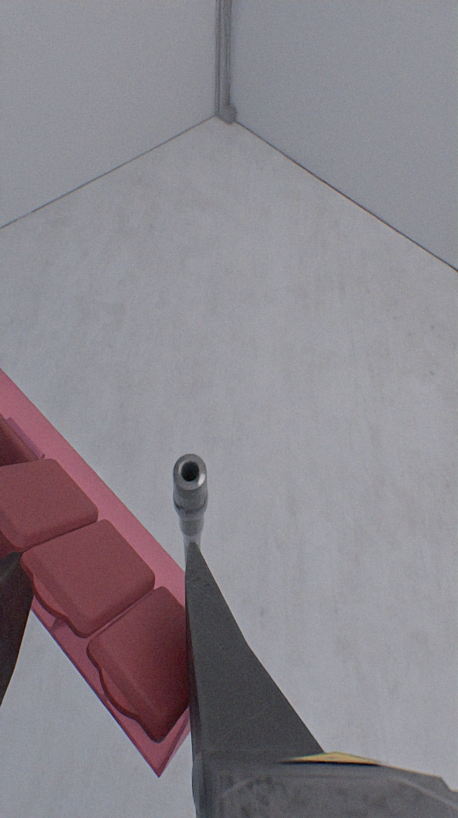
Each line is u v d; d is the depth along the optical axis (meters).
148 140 0.876
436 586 0.487
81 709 0.419
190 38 0.849
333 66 0.762
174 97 0.877
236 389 0.607
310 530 0.512
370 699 0.432
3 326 0.647
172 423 0.577
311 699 0.430
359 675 0.442
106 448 0.555
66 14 0.690
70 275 0.705
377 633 0.461
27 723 0.413
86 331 0.649
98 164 0.825
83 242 0.744
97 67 0.753
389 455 0.565
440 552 0.506
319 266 0.738
